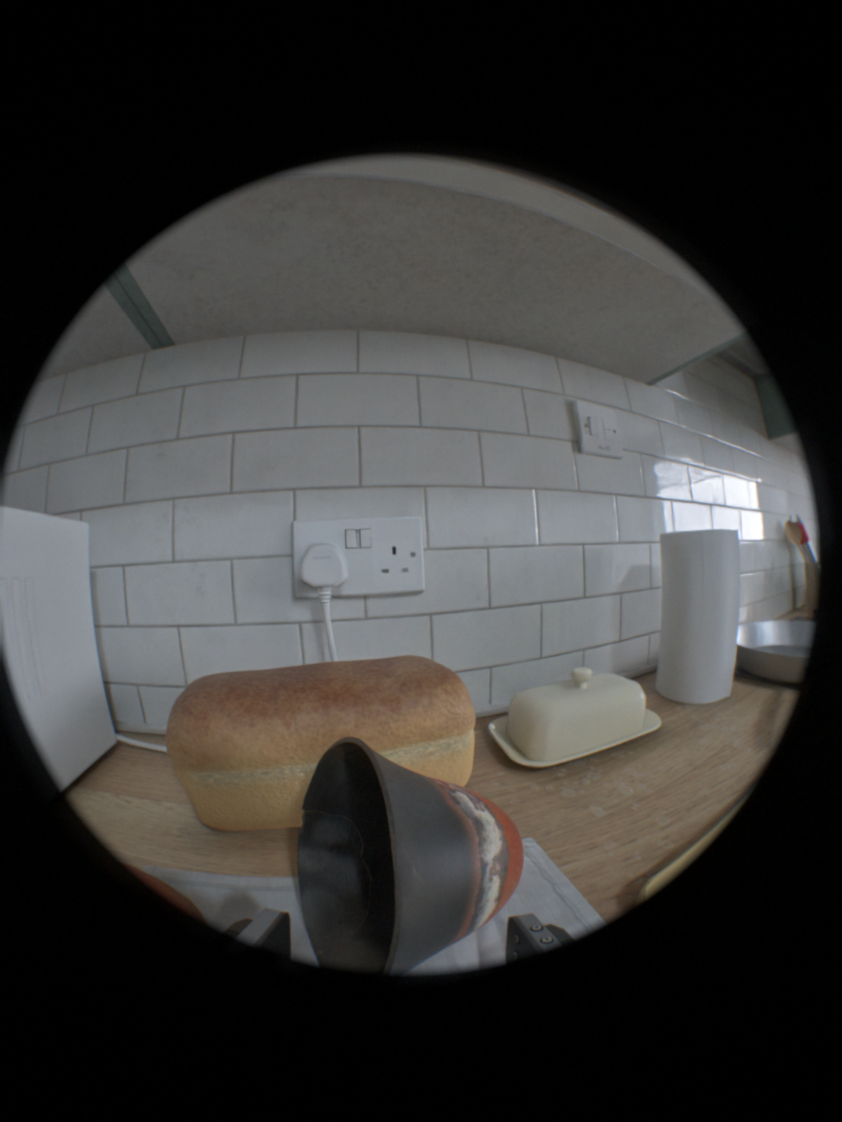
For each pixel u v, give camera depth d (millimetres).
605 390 482
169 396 356
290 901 141
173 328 318
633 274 251
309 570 357
